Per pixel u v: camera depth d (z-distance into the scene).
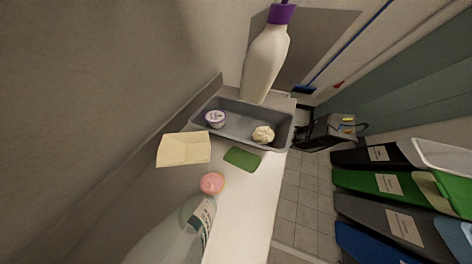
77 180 0.159
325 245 0.740
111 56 0.135
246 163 0.243
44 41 0.094
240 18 0.383
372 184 0.698
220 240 0.186
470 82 0.503
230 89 0.437
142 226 0.194
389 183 0.627
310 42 0.798
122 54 0.143
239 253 0.177
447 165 0.619
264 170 0.254
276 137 0.288
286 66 1.020
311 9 0.649
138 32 0.148
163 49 0.189
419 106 0.677
